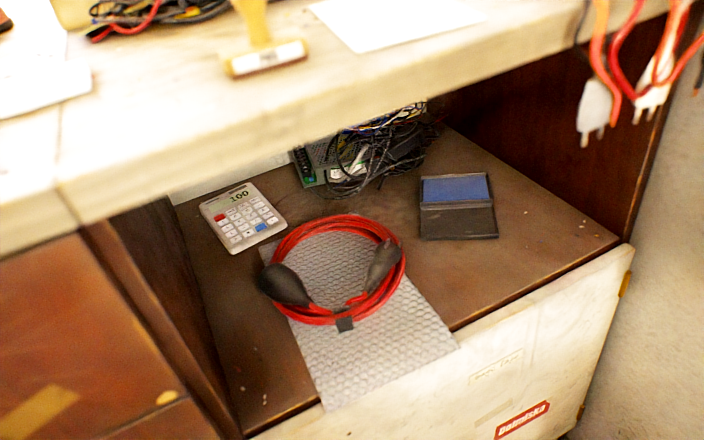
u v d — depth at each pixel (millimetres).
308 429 504
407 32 351
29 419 335
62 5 517
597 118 385
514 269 612
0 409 320
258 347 576
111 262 318
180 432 415
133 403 371
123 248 317
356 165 800
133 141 281
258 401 520
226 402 481
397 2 414
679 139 521
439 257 649
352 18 398
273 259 663
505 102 738
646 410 746
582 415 924
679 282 595
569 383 782
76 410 350
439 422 639
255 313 619
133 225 385
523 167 760
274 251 708
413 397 568
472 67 338
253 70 333
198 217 806
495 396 675
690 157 518
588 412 900
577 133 628
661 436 739
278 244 719
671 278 604
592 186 640
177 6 480
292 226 749
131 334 334
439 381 575
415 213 729
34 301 288
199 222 794
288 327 593
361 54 336
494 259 631
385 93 317
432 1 402
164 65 382
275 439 490
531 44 350
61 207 264
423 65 319
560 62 607
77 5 525
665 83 392
